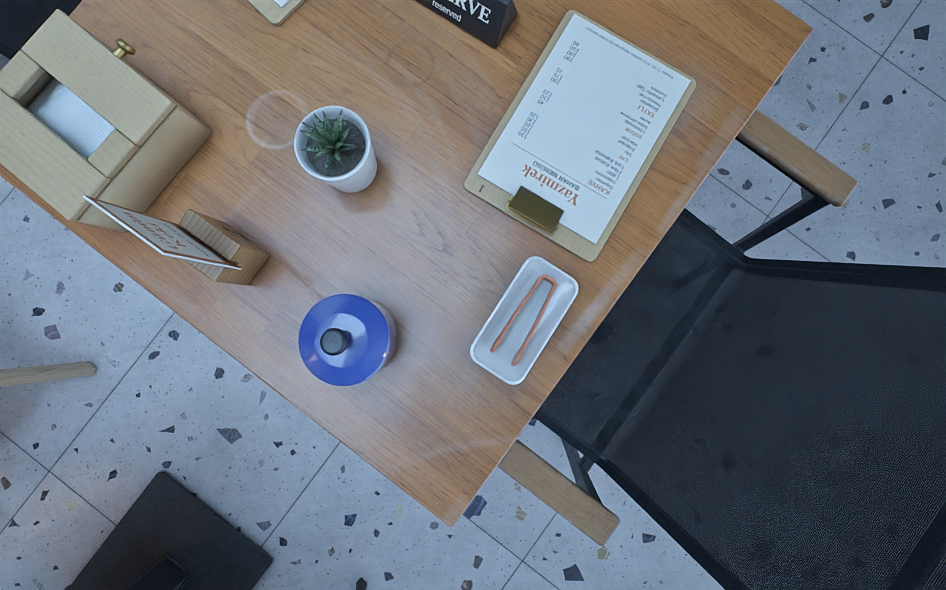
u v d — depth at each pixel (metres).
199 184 0.457
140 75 0.396
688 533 0.560
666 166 0.459
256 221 0.455
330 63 0.465
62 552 1.151
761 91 0.465
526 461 0.531
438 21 0.469
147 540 1.134
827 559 0.436
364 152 0.405
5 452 1.167
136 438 1.170
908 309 0.517
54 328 1.188
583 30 0.460
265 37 0.467
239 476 1.165
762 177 1.219
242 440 1.170
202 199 0.456
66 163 0.390
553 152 0.452
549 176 0.451
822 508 0.467
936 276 0.512
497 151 0.452
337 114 0.402
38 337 1.186
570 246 0.448
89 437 1.170
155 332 1.188
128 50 0.398
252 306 0.449
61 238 1.203
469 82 0.464
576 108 0.455
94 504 1.159
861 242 1.208
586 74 0.458
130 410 1.175
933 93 1.235
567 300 0.441
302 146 0.400
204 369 1.182
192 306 0.449
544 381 0.445
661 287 0.772
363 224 0.455
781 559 0.466
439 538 1.156
